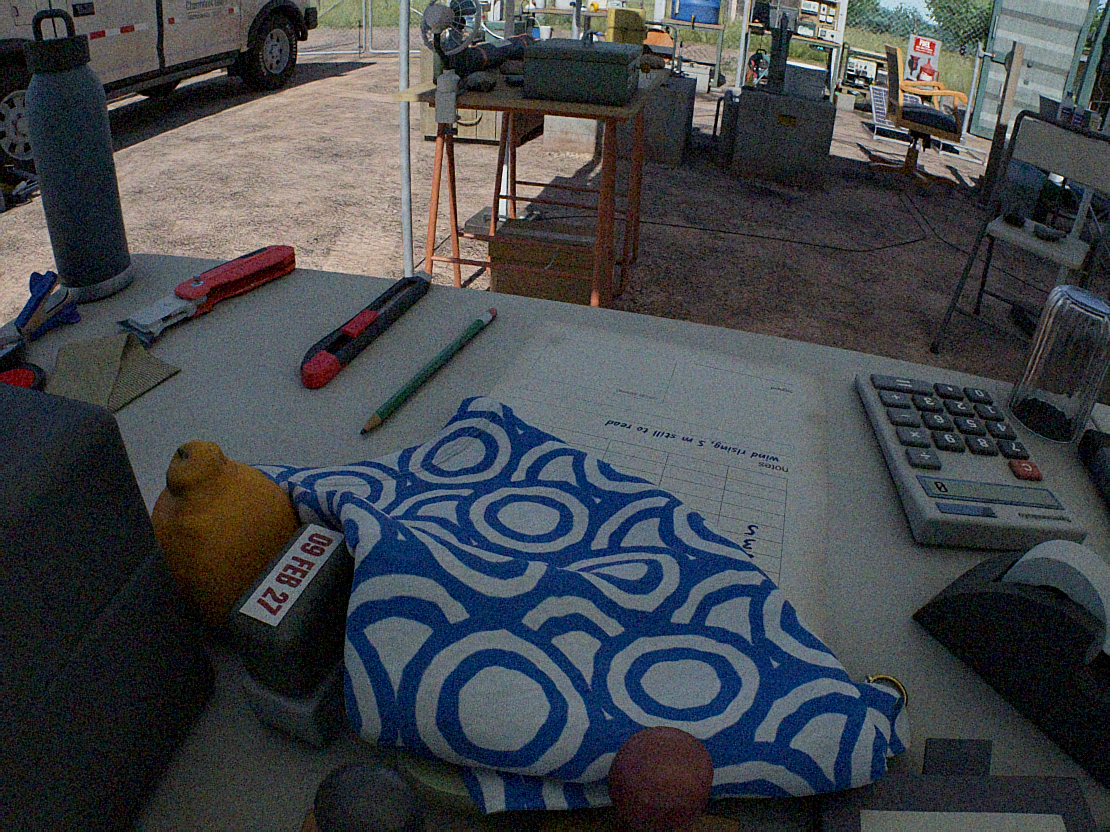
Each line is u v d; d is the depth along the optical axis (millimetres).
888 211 3560
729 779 207
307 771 232
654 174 3710
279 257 580
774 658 242
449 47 1442
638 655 252
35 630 154
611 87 1452
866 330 2269
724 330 542
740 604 271
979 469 385
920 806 211
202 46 4958
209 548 249
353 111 5026
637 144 2140
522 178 3494
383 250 2602
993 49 6334
